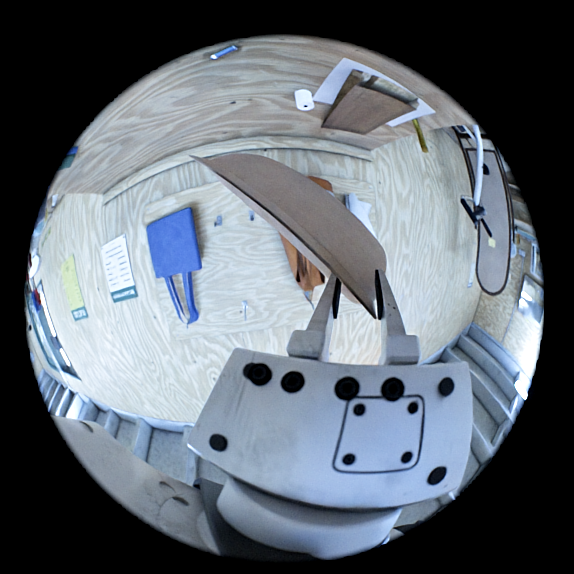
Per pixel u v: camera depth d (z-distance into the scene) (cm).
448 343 140.3
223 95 16.3
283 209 10.6
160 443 86.5
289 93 19.2
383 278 8.7
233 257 61.7
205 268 61.0
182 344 72.3
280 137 45.0
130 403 83.5
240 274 64.7
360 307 81.7
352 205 56.0
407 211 67.4
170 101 10.7
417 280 85.9
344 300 78.1
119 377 72.2
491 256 51.9
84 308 49.3
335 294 9.0
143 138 19.3
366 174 57.5
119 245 47.5
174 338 70.3
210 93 14.0
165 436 95.9
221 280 64.0
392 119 20.4
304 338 6.8
